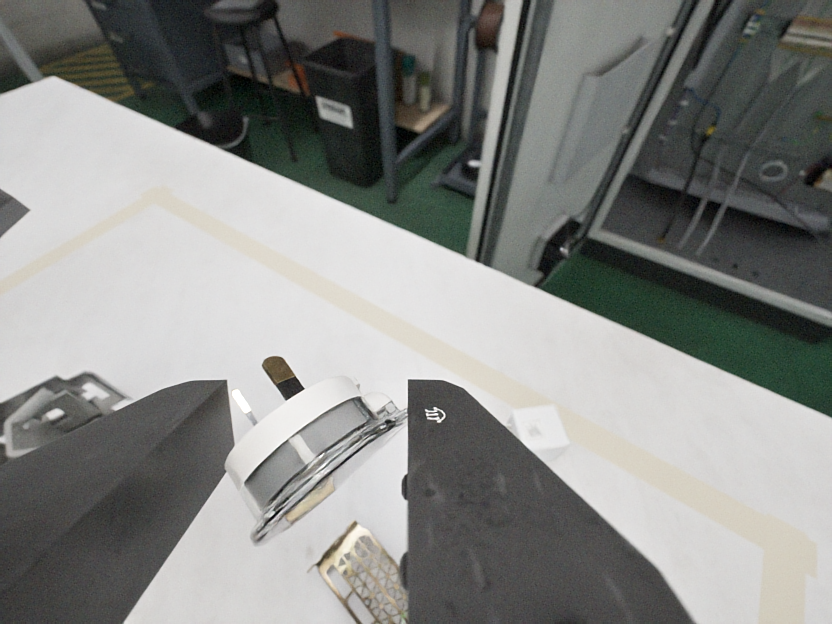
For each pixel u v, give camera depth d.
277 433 0.086
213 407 0.099
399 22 1.834
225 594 0.244
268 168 1.926
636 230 1.465
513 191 0.700
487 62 1.734
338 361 0.347
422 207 1.724
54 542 0.055
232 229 0.457
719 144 1.398
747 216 1.507
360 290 0.397
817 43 1.076
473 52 1.738
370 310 0.381
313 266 0.419
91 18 2.900
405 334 0.363
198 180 0.519
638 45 0.763
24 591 0.050
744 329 1.305
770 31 1.141
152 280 0.409
